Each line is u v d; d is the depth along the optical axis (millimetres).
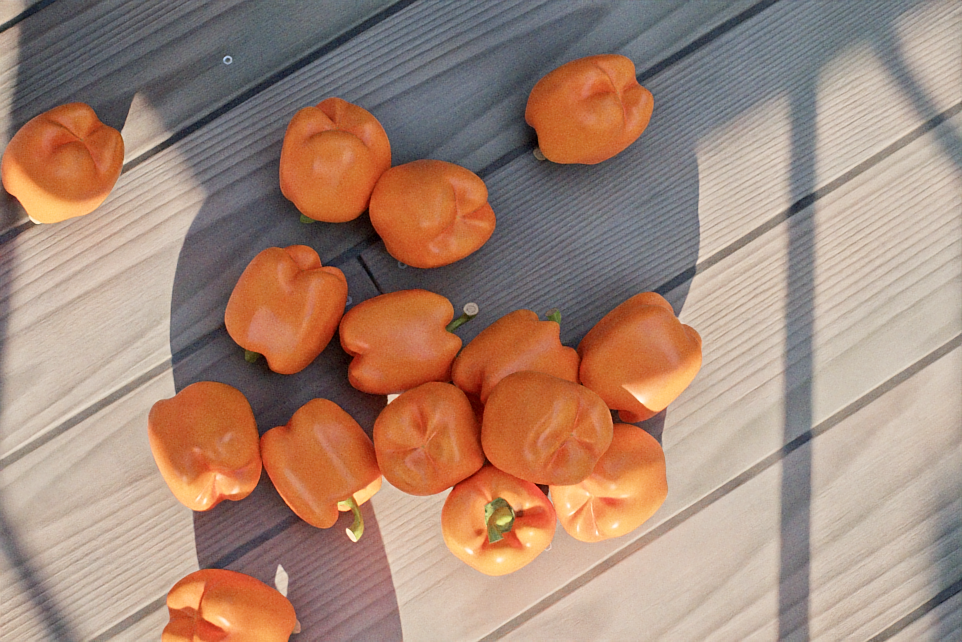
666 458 1378
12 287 1406
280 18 1453
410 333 1321
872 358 1394
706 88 1440
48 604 1356
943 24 1451
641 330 1314
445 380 1349
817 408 1385
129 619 1356
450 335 1333
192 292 1405
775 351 1395
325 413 1314
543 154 1394
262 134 1432
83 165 1339
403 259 1368
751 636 1349
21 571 1361
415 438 1278
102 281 1407
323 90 1440
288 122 1434
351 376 1348
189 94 1440
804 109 1436
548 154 1388
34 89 1441
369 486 1348
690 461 1377
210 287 1406
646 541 1368
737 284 1406
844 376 1391
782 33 1449
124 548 1364
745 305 1403
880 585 1357
